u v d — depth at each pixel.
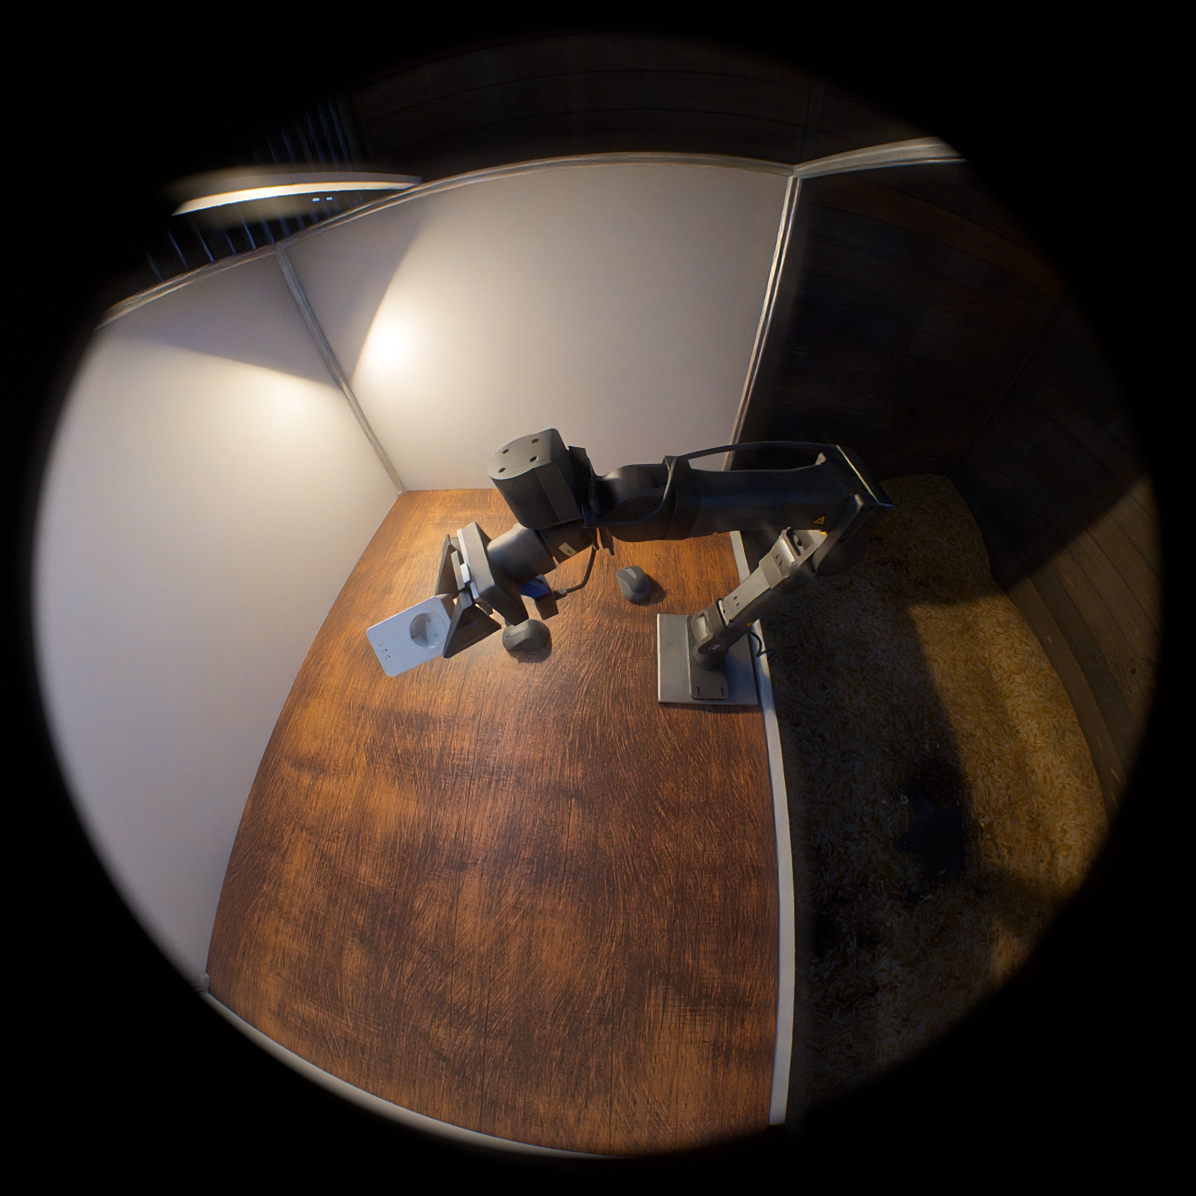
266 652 0.595
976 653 1.313
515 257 0.514
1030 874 0.700
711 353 0.645
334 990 0.325
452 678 0.670
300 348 0.582
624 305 0.583
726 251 0.475
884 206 0.770
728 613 0.494
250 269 0.398
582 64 0.529
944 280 0.922
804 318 1.236
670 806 0.518
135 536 0.321
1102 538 0.819
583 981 0.366
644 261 0.510
